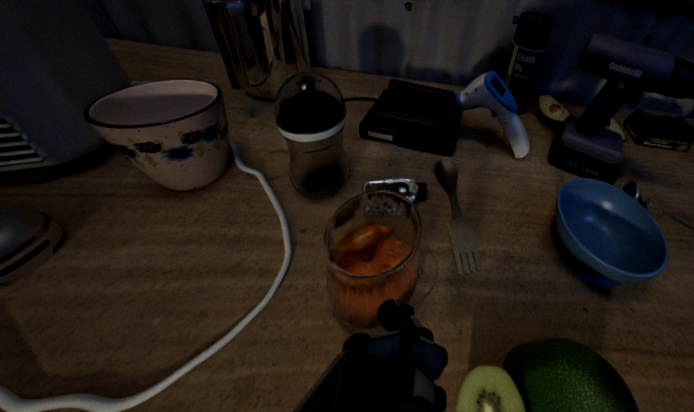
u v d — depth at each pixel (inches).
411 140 18.02
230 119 18.02
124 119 12.52
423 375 6.04
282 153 16.45
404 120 17.50
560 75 26.83
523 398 8.76
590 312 12.26
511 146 18.95
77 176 13.82
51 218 11.49
